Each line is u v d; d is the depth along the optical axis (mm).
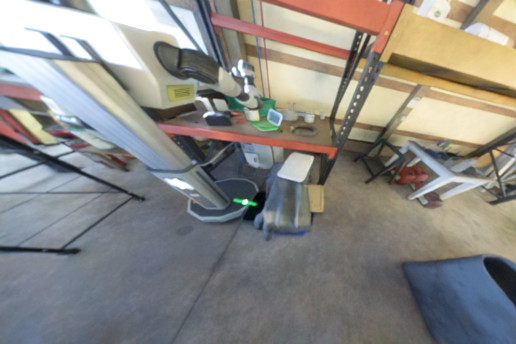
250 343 684
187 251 941
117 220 1014
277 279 909
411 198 1846
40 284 711
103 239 909
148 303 726
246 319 745
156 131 475
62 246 768
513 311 532
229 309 763
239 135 911
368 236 1299
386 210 1627
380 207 1649
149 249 911
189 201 1032
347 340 752
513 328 531
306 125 1260
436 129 2382
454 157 1587
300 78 1692
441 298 801
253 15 1204
